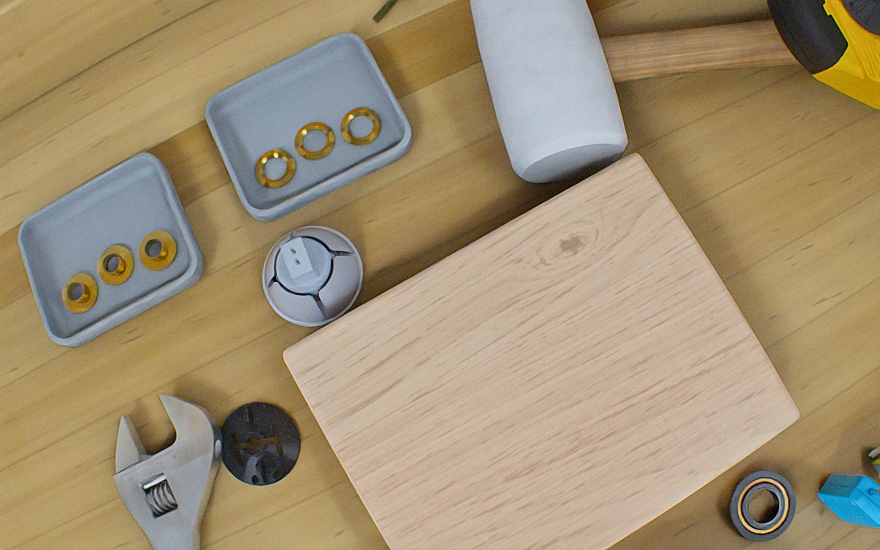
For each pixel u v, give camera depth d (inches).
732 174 14.40
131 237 14.20
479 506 11.51
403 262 14.13
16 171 14.69
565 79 12.44
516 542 11.38
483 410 11.81
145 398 13.68
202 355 13.83
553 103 12.43
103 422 13.59
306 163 14.44
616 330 12.03
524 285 12.20
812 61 13.14
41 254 14.15
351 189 14.44
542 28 12.62
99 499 13.28
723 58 13.70
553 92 12.43
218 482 13.35
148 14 14.53
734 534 12.99
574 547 11.34
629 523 11.40
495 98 13.40
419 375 11.94
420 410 11.83
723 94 14.76
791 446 13.29
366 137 14.41
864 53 12.53
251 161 14.47
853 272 13.96
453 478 11.60
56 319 13.77
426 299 12.18
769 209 14.24
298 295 13.11
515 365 11.95
